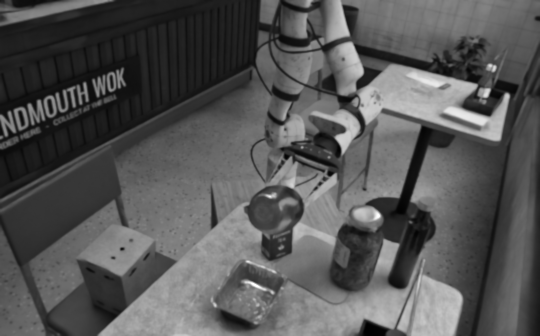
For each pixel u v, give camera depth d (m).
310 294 0.948
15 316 1.681
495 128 1.728
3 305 1.719
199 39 3.018
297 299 0.934
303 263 1.021
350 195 2.538
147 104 2.777
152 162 2.678
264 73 4.071
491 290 1.701
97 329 1.125
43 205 1.067
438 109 1.840
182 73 2.969
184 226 2.209
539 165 1.891
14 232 1.007
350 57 0.998
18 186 2.115
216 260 1.013
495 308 1.497
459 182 2.741
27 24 1.827
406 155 2.979
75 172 1.137
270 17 5.137
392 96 1.919
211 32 3.097
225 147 2.891
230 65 3.481
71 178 1.129
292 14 1.018
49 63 2.050
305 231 1.122
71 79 2.179
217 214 1.376
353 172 2.748
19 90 1.960
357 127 0.970
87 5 2.079
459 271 2.074
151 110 2.828
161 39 2.669
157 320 0.862
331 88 3.873
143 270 1.146
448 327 0.896
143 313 0.873
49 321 1.136
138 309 0.880
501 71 4.126
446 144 3.085
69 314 1.156
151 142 2.877
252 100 3.544
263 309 0.904
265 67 4.208
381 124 3.352
